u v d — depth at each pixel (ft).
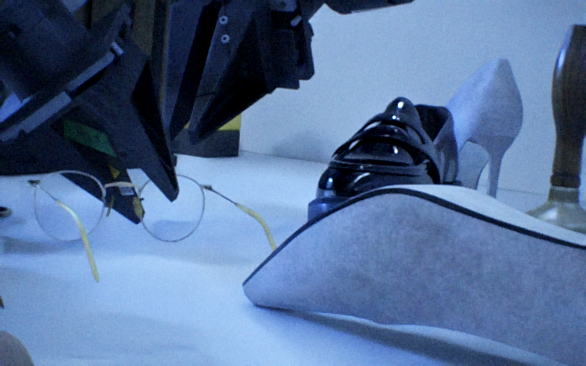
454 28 4.362
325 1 2.804
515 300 1.542
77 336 1.620
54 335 1.613
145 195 3.212
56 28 2.292
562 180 2.034
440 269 1.592
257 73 2.641
